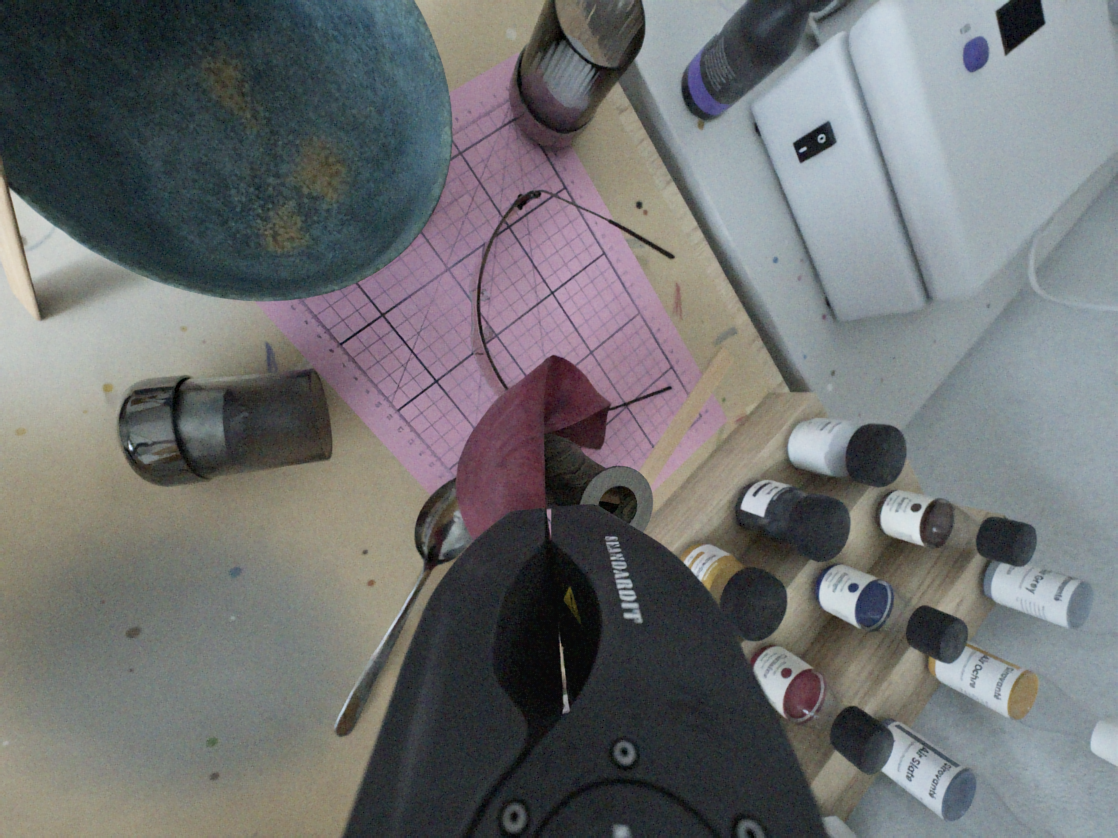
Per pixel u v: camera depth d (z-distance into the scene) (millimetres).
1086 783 225
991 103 277
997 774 246
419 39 169
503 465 186
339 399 255
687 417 340
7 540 210
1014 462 371
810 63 281
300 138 217
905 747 235
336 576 265
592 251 299
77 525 219
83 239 137
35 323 205
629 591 89
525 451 185
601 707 67
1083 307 415
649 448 333
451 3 254
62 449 214
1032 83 290
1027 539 239
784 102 307
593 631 100
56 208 137
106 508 222
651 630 80
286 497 251
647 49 301
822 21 335
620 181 304
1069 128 311
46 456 212
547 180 282
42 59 151
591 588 94
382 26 179
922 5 246
